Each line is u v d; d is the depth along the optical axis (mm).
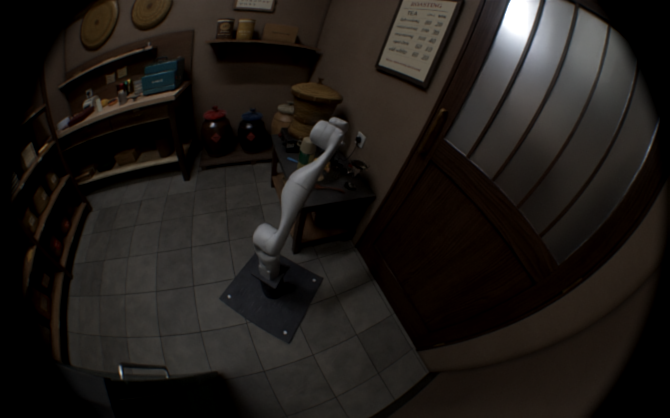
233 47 1157
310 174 588
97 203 774
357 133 1220
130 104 635
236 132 1855
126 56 487
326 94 970
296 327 914
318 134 581
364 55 989
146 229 940
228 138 1584
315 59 1579
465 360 623
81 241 493
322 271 1242
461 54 498
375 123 1051
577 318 191
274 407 541
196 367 544
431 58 609
